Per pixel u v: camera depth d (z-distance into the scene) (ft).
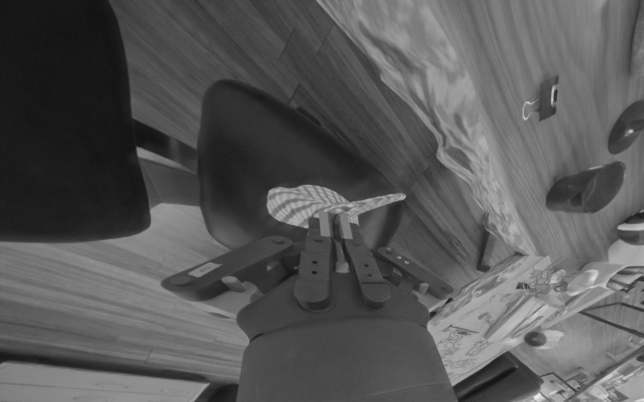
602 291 2.256
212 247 2.595
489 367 3.275
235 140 1.236
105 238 0.950
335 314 0.264
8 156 0.642
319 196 0.556
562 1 0.692
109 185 0.896
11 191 0.671
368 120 2.143
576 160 1.104
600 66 0.844
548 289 1.930
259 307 0.237
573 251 1.638
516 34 0.717
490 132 0.906
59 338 2.894
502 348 2.628
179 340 3.450
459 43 0.697
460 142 0.926
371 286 0.277
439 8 0.635
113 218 0.946
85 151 0.788
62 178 0.759
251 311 0.231
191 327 3.334
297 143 1.312
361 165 1.492
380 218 1.803
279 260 0.321
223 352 3.905
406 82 0.778
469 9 0.652
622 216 1.503
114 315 2.870
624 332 9.858
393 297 0.314
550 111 0.869
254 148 1.280
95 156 0.821
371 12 0.632
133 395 3.273
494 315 2.003
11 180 0.663
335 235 0.414
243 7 1.524
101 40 0.704
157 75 1.629
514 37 0.721
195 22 1.516
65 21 0.622
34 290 2.418
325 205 0.407
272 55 1.705
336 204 0.396
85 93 0.728
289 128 1.258
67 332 2.864
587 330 8.315
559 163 1.090
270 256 0.283
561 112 0.924
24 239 0.739
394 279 0.421
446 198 2.946
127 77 0.820
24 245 2.121
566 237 1.503
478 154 0.970
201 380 4.111
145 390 3.417
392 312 0.296
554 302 2.137
